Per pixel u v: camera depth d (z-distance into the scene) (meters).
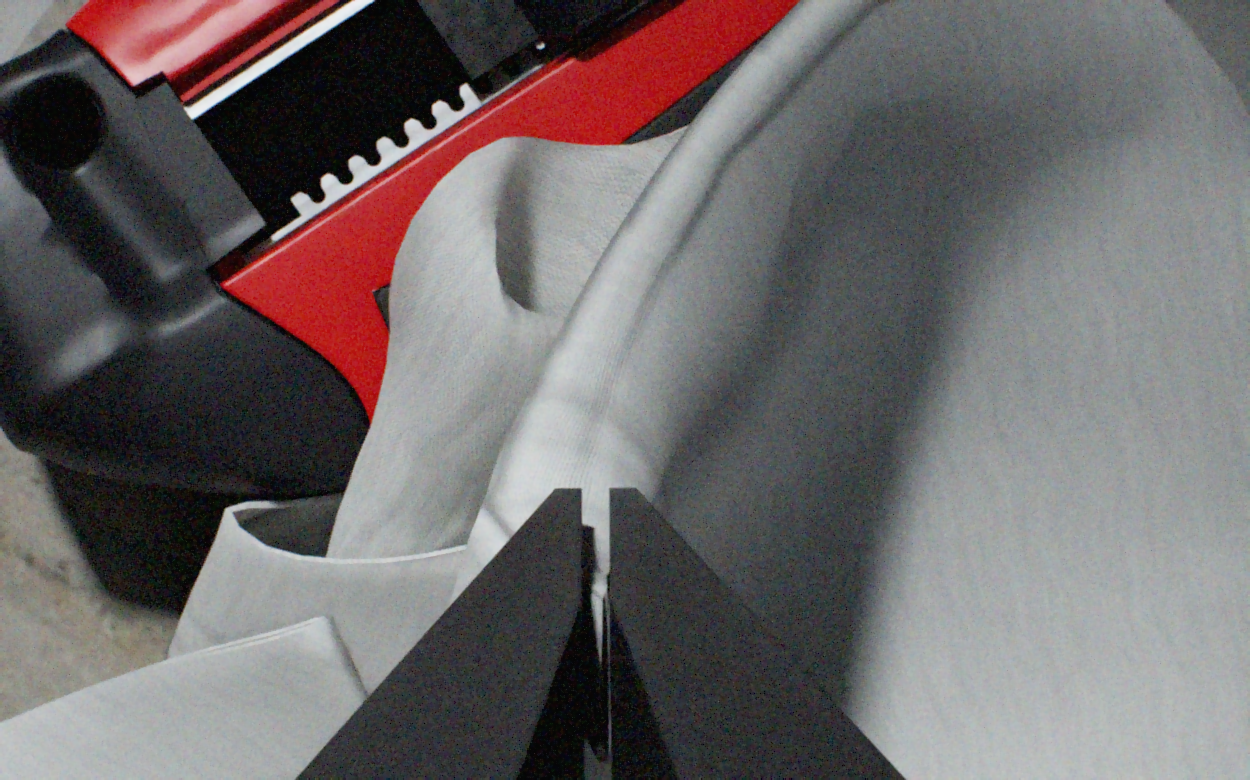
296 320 0.195
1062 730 0.205
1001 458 0.203
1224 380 0.200
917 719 0.205
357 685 0.196
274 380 0.194
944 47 0.173
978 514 0.204
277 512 0.201
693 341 0.145
